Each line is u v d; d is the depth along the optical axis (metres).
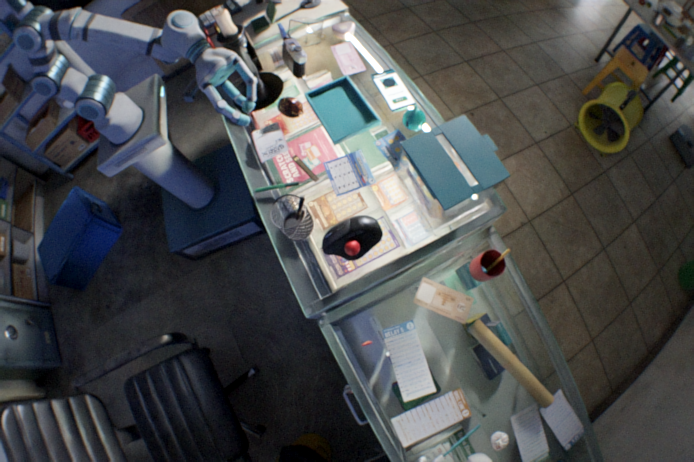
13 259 1.498
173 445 0.959
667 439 0.647
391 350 0.721
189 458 0.943
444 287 0.750
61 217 1.485
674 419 0.701
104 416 0.903
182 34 0.524
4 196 1.496
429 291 0.749
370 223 0.657
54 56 0.461
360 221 0.653
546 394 0.618
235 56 0.586
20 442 0.471
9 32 0.687
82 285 1.645
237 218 1.375
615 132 1.450
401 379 0.700
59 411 0.710
